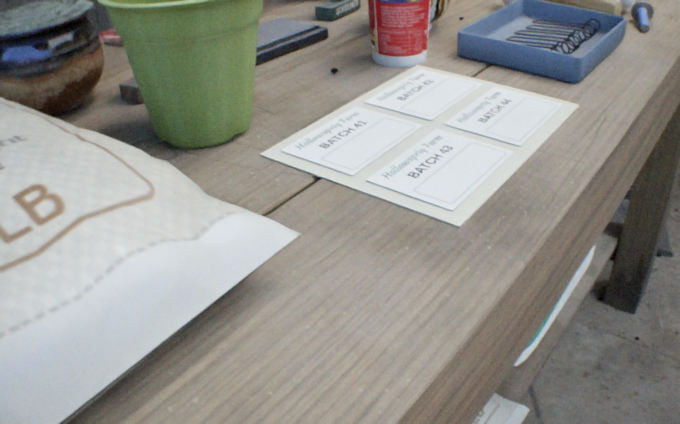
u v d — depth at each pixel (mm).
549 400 1291
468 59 562
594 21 616
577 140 423
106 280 230
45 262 226
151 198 268
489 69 539
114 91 537
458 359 274
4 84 452
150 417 241
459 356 274
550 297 441
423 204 360
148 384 256
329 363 264
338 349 270
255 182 392
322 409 243
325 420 238
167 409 244
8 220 233
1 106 326
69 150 275
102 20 715
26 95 457
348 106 478
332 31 645
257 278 313
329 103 488
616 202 557
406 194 368
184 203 280
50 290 219
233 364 265
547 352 1152
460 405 341
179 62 385
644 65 547
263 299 300
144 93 415
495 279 304
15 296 210
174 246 253
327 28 618
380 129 440
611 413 1245
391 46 538
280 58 581
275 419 239
